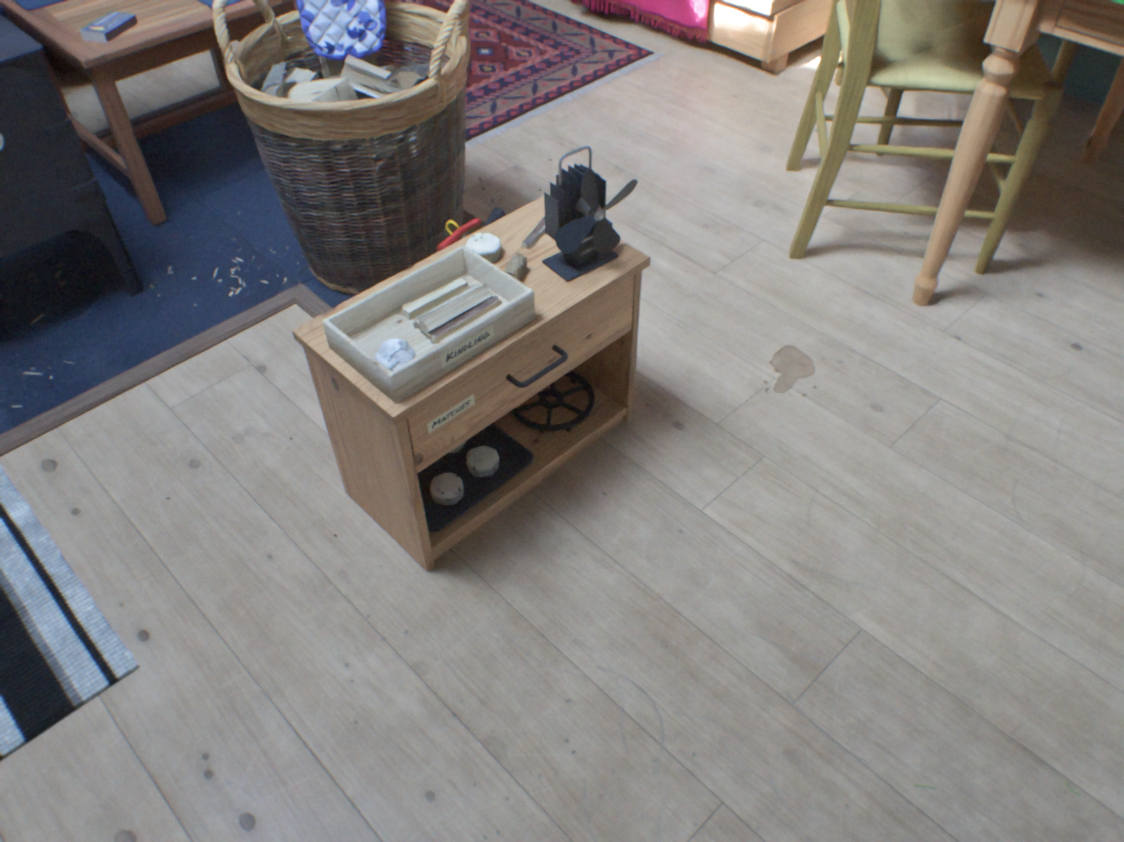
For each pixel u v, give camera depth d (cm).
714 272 213.2
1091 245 218.2
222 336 198.5
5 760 133.6
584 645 145.2
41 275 215.2
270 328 201.7
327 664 143.6
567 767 131.4
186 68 293.9
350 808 127.9
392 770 131.6
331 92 175.4
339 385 138.4
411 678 141.7
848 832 124.5
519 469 162.9
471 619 148.9
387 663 143.6
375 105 168.3
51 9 215.8
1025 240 220.1
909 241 220.6
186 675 142.7
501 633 147.0
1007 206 197.0
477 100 274.1
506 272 144.4
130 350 195.7
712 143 254.9
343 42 196.3
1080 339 194.6
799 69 286.0
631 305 156.7
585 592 152.2
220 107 251.0
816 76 224.7
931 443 174.3
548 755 132.7
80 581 154.7
